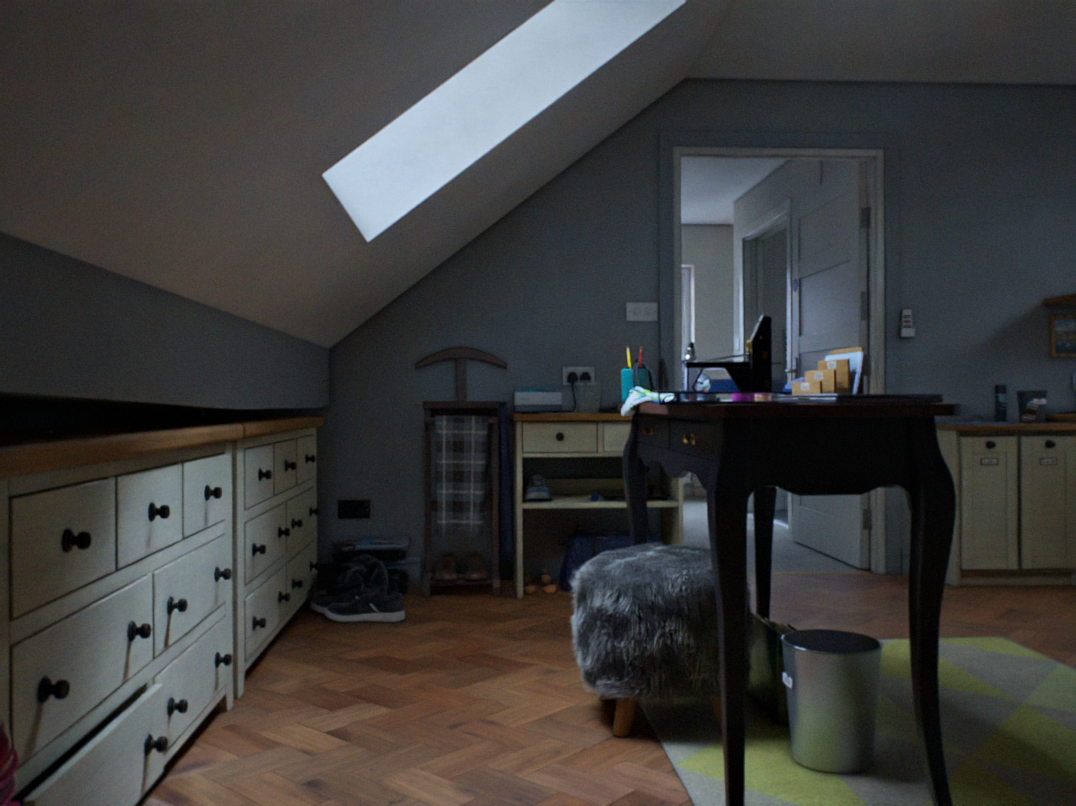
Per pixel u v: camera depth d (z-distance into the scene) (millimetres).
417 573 4345
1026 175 4543
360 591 3714
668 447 2349
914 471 1820
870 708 2095
